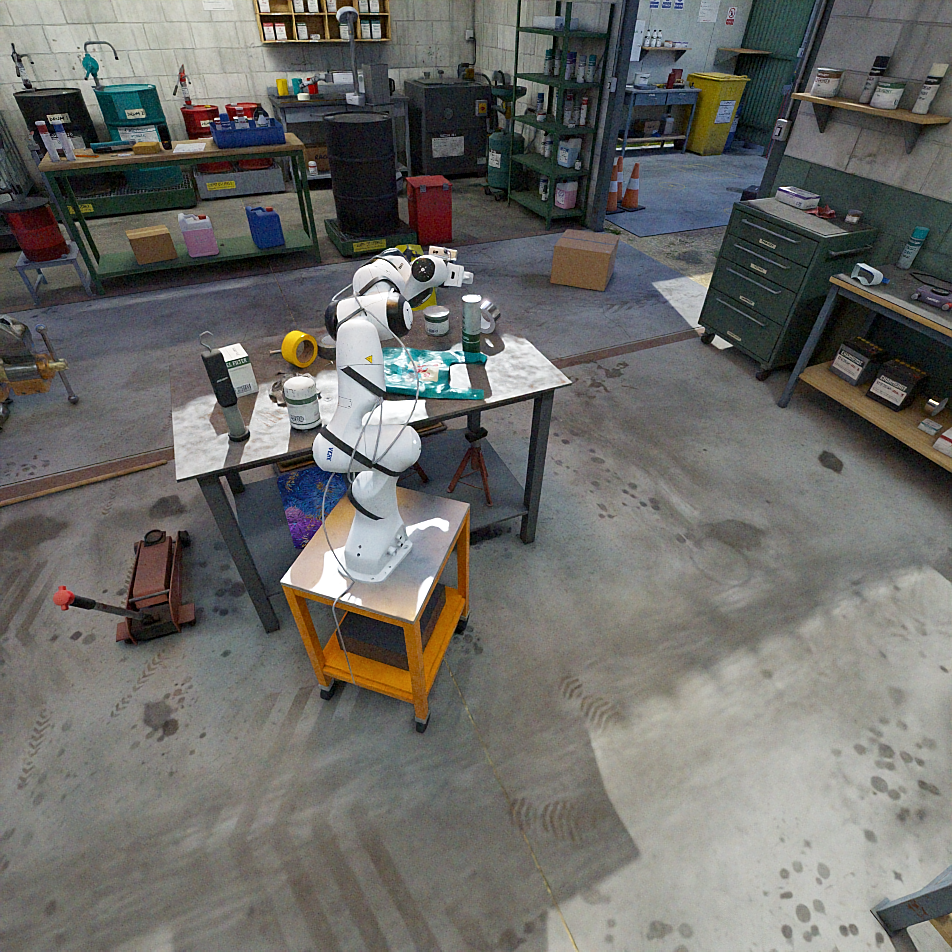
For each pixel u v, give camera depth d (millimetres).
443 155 6668
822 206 3195
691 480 2737
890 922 1402
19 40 5044
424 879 1485
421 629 1703
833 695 1905
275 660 1961
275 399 1718
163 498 2558
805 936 1402
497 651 2010
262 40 5686
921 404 2876
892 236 2900
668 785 1678
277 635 2037
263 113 4151
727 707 1867
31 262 3912
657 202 6378
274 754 1720
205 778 1661
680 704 1873
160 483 2635
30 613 2077
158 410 3081
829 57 2926
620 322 4024
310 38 5967
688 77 8132
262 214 4419
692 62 8148
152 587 2005
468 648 2016
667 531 2475
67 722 1773
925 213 2727
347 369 1225
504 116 6488
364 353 1226
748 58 8299
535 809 1620
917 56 2567
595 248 4299
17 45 5059
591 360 3599
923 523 2547
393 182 4741
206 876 1473
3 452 2782
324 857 1517
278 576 1977
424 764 1710
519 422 3069
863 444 2993
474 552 2359
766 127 8316
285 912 1421
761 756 1747
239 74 5914
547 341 3779
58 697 1835
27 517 2448
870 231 2903
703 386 3395
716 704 1875
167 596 2019
